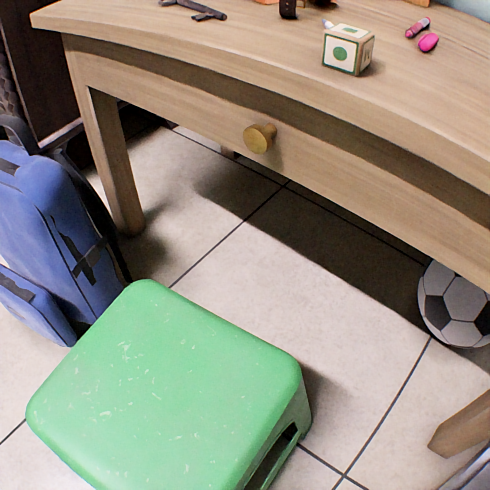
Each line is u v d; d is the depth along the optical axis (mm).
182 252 897
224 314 795
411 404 660
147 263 878
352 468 593
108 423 401
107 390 426
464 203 292
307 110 348
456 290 611
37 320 623
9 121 494
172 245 910
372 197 361
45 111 827
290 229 936
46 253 583
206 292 829
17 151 543
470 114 265
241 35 348
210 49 337
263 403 417
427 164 297
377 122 277
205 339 469
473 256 316
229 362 450
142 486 357
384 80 290
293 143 386
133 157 1122
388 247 898
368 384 692
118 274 860
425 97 276
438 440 563
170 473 368
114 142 728
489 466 436
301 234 926
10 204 522
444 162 257
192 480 363
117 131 719
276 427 421
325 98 294
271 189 1024
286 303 809
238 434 396
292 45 331
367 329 766
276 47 327
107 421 402
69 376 435
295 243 909
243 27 364
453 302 614
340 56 283
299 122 363
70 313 719
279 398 421
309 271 859
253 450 387
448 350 725
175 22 382
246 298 819
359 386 691
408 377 695
